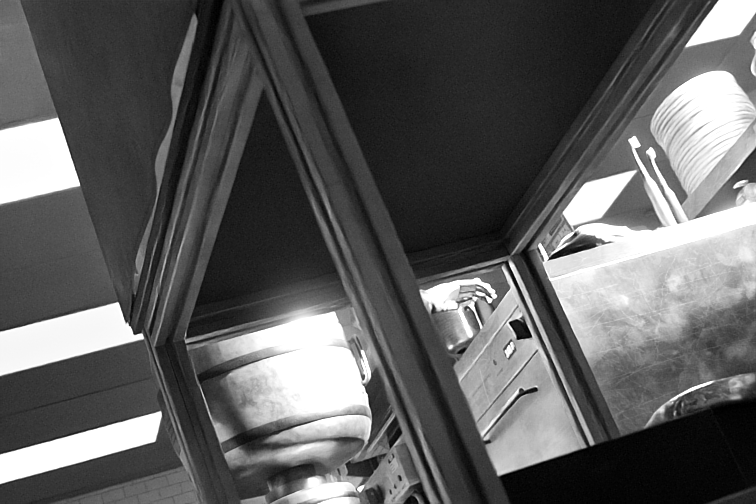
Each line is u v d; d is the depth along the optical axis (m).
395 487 3.366
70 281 6.637
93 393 8.089
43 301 6.737
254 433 2.699
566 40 1.624
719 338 2.537
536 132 1.829
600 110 1.786
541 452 2.661
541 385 2.597
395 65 1.542
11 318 6.790
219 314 1.981
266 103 1.522
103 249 2.036
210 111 1.433
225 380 2.739
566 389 2.010
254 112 1.436
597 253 2.586
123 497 9.891
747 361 2.523
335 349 2.823
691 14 1.568
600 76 1.742
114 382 8.054
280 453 2.709
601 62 1.707
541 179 1.949
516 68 1.645
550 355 2.034
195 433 1.886
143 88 1.589
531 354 2.618
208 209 1.623
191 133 1.518
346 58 1.492
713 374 2.502
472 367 2.893
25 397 7.803
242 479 2.761
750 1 6.386
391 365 1.118
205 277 1.891
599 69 1.723
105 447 9.085
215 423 2.729
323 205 1.196
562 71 1.693
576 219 8.205
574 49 1.651
